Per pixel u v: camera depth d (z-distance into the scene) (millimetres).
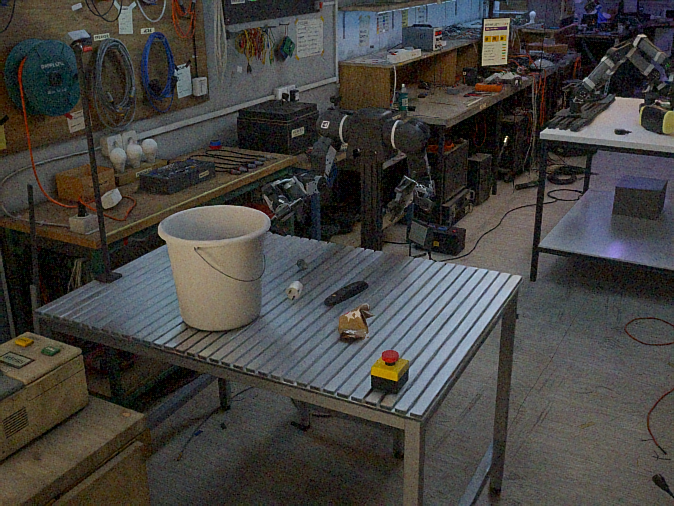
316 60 4607
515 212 5419
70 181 2978
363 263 2476
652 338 3657
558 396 3196
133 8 3221
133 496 1412
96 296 2265
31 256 2804
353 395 1744
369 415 1749
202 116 3738
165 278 2383
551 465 2771
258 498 2625
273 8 4106
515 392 3229
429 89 5568
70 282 2723
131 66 3185
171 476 2741
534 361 3468
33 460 1310
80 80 2149
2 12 2686
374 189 2681
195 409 3139
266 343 1981
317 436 2955
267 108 3996
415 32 5275
